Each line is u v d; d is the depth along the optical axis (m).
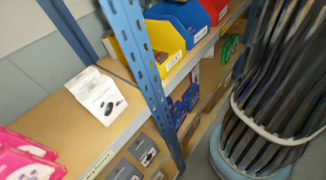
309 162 0.985
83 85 0.379
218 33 0.612
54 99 0.538
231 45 0.949
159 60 0.509
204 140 1.240
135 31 0.282
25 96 0.520
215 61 1.069
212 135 1.027
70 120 0.444
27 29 0.460
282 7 0.326
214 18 0.601
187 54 0.535
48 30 0.499
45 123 0.461
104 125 0.383
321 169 0.946
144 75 0.351
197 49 0.542
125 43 0.275
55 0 0.474
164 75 0.467
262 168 0.703
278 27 0.344
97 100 0.338
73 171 0.332
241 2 0.727
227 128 0.720
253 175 0.792
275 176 0.790
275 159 0.581
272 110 0.468
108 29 0.660
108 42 0.569
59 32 0.525
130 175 0.552
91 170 0.337
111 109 0.383
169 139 0.636
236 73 1.356
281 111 0.426
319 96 0.351
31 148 0.309
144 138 0.630
